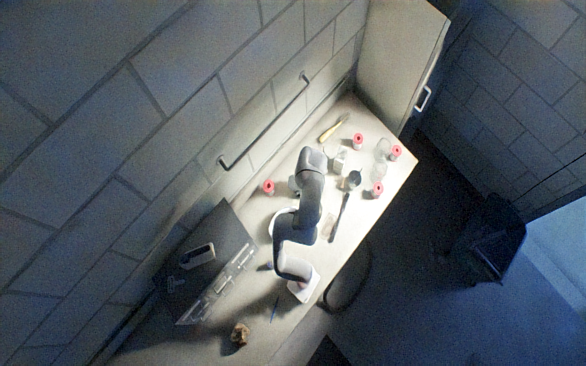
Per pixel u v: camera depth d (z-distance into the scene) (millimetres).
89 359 1135
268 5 810
